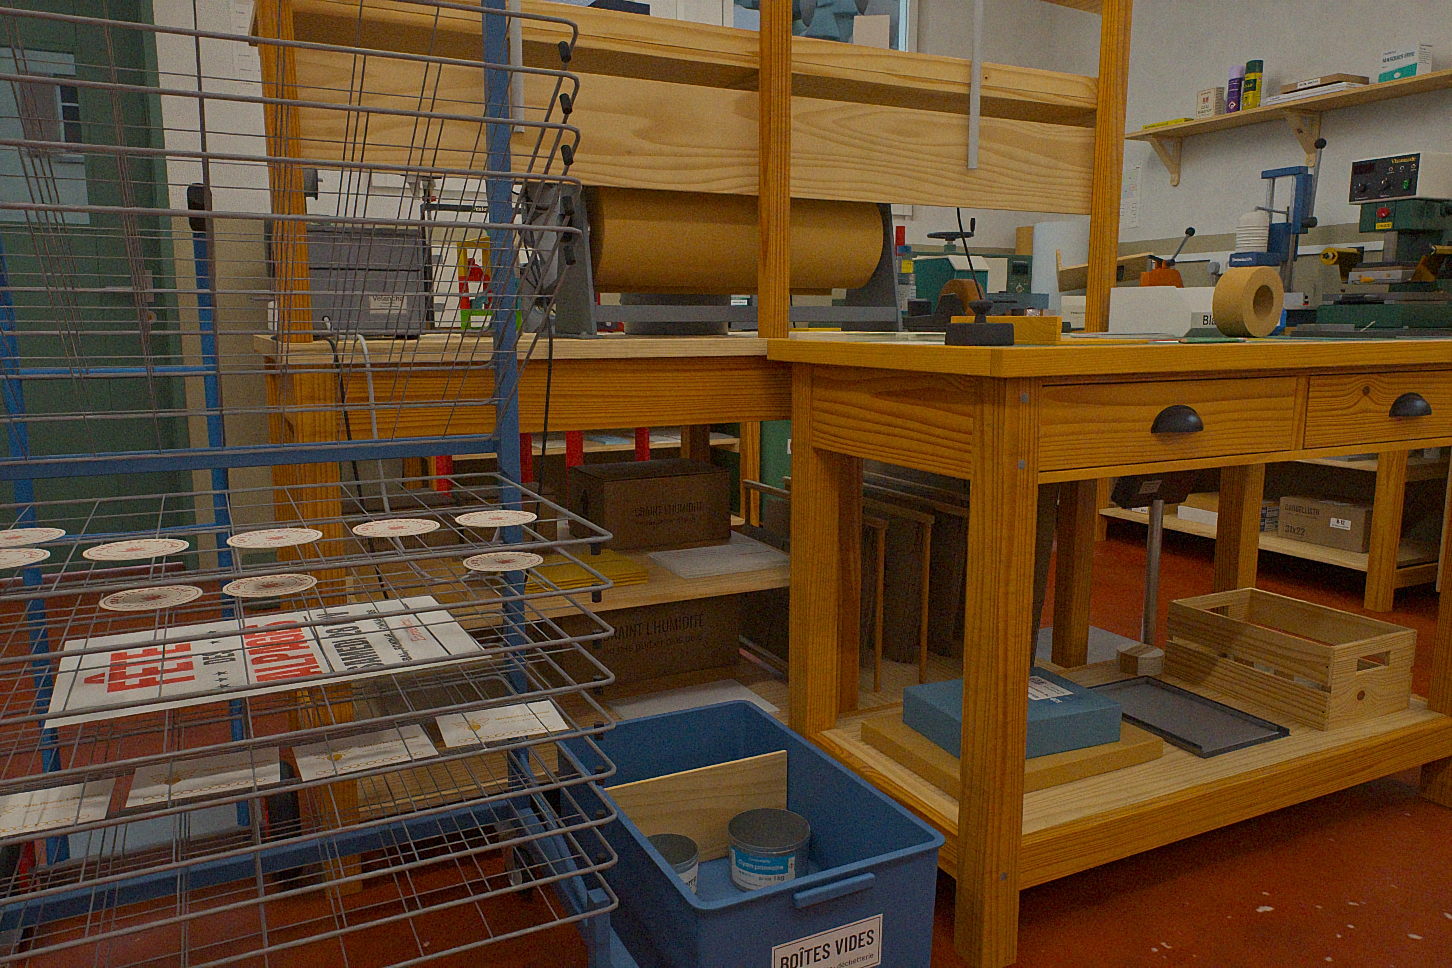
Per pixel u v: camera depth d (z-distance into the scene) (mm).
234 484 3866
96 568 3869
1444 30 3646
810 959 1357
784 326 1923
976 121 2083
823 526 1869
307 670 1203
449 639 1318
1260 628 2034
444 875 1773
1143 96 4786
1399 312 3304
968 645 1480
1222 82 4423
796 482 1881
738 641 2417
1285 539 3790
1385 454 3303
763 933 1315
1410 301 3354
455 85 1647
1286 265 3907
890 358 1541
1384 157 3396
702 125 1843
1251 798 1741
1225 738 1892
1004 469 1393
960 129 2092
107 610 3373
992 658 1436
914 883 1418
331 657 1249
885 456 1638
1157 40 4699
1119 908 1677
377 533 1156
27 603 1621
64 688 1147
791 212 2022
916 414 1559
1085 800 1656
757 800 1779
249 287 3798
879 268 2178
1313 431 1679
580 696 2217
